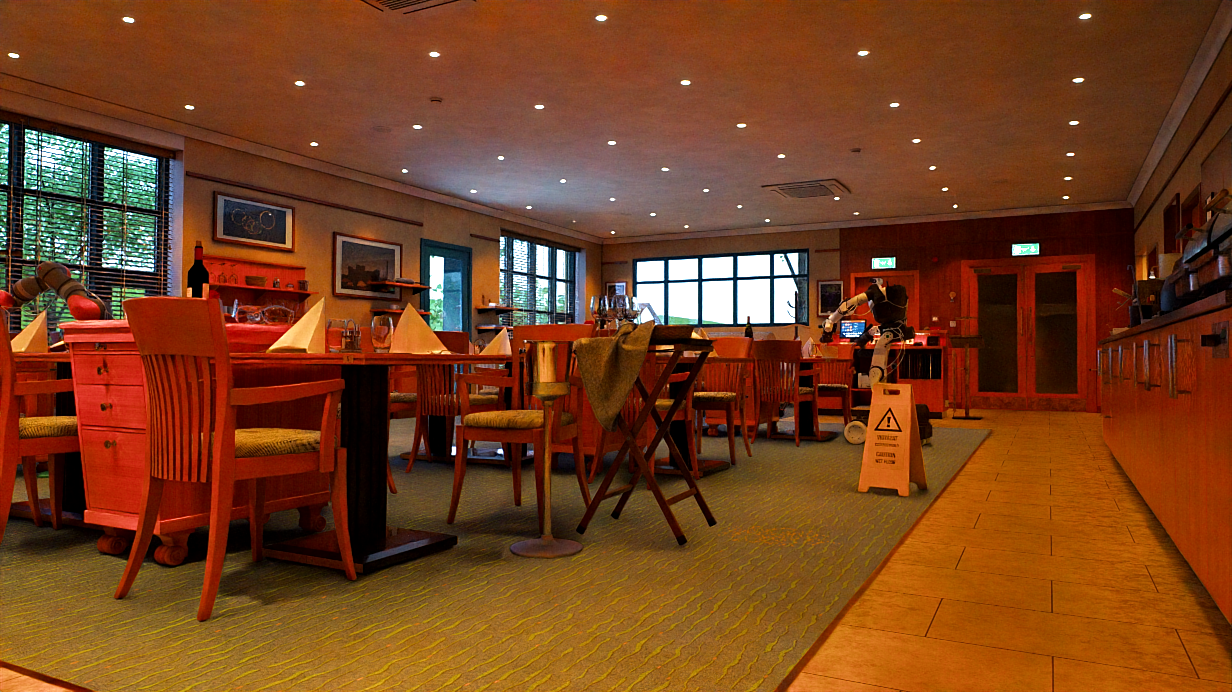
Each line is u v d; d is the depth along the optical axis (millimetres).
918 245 12856
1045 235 12052
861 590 2620
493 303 11960
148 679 1871
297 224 9233
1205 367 2266
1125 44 5864
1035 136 8277
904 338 7215
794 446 6970
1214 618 2351
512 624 2270
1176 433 2793
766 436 7867
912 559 3031
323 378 3468
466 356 3052
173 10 5361
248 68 6431
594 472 4840
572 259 15056
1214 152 5879
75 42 5915
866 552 3139
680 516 3841
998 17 5412
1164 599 2536
